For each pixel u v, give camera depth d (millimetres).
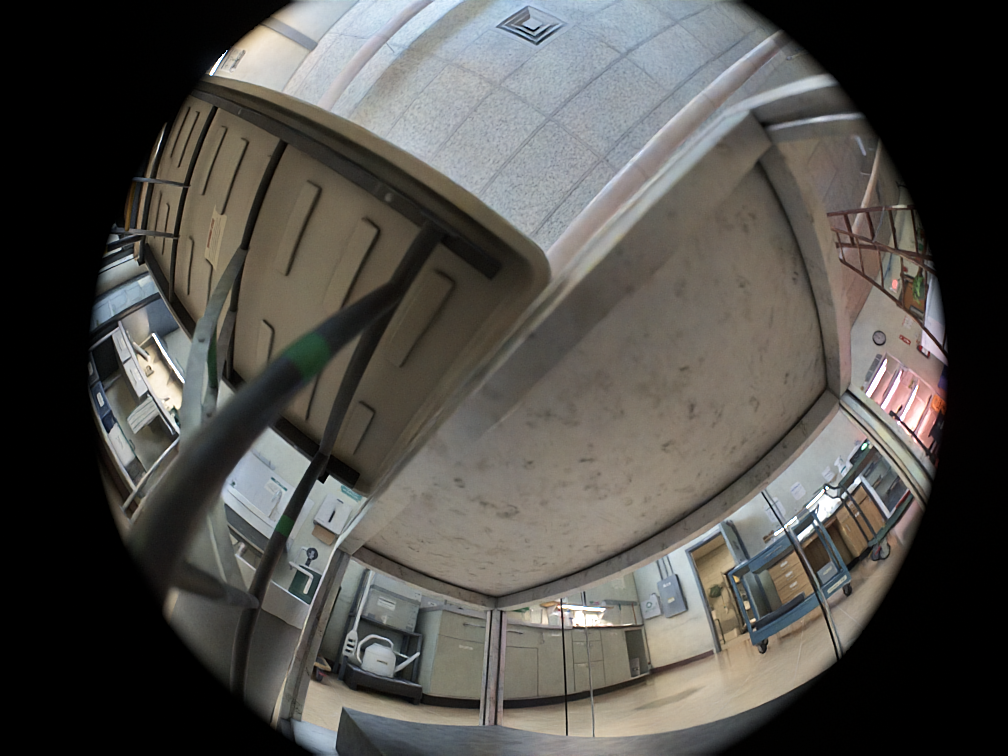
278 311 332
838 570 607
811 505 2039
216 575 58
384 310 222
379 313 211
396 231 288
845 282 1981
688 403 260
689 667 1507
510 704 1046
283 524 250
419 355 368
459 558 442
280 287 313
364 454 471
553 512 351
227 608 143
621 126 1689
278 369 99
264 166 207
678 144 1439
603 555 430
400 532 405
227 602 52
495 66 1416
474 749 94
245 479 1502
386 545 442
